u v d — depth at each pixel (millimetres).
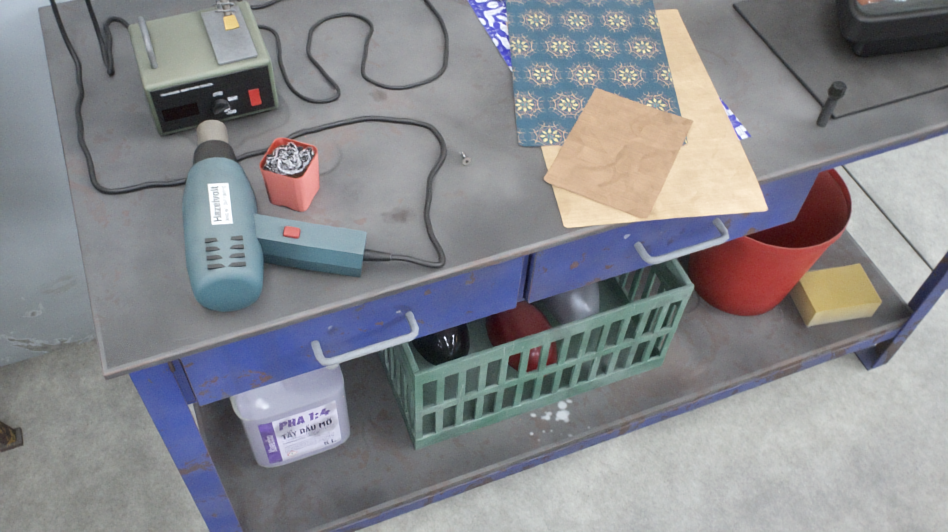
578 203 1114
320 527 1563
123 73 1236
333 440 1624
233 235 969
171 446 1153
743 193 1133
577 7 1344
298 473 1621
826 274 1852
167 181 1111
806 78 1254
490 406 1703
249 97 1157
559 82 1242
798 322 1845
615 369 1721
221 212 984
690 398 1734
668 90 1237
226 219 979
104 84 1222
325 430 1583
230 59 1118
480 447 1661
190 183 1024
